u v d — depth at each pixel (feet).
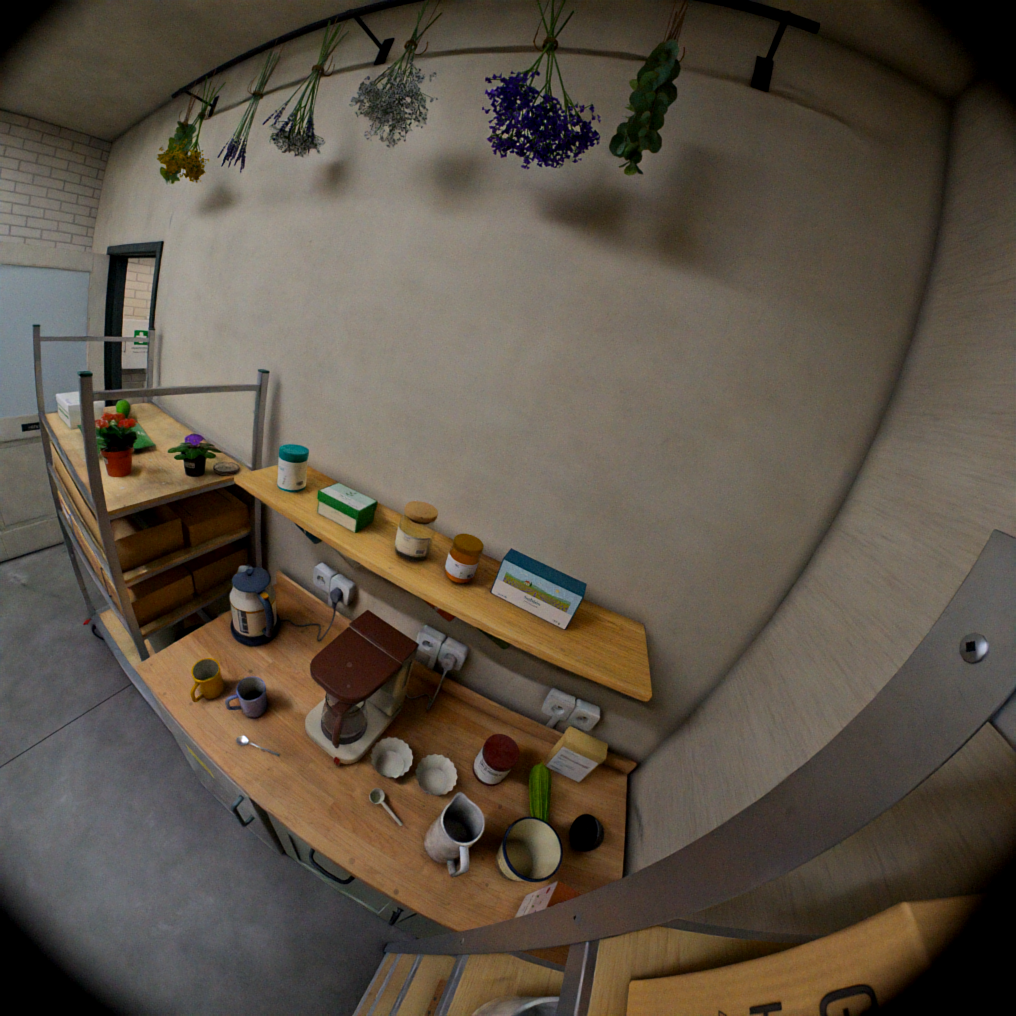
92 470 1.770
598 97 1.692
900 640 1.052
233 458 3.591
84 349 4.658
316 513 2.627
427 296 2.506
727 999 0.176
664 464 2.240
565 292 2.177
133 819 2.291
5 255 2.523
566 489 2.522
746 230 1.667
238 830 2.886
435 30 1.813
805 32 0.977
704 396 2.043
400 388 2.781
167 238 3.537
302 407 3.212
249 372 3.392
